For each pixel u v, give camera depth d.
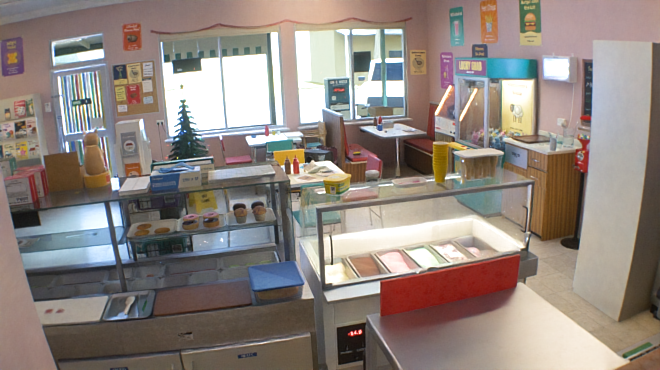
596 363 0.644
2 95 6.165
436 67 7.415
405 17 7.366
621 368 0.342
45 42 6.147
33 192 2.051
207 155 6.777
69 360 1.894
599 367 0.633
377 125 7.007
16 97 6.228
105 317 1.927
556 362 0.667
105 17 6.294
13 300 0.206
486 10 5.722
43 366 0.227
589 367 0.638
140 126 3.511
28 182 2.004
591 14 3.891
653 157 2.612
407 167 7.803
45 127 6.486
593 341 0.702
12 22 5.901
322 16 7.066
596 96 2.996
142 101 6.763
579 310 3.178
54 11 6.026
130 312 1.981
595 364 0.642
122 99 6.678
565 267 3.889
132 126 3.462
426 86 7.766
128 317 1.938
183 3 6.529
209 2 6.617
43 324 1.830
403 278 0.849
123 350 1.952
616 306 2.956
